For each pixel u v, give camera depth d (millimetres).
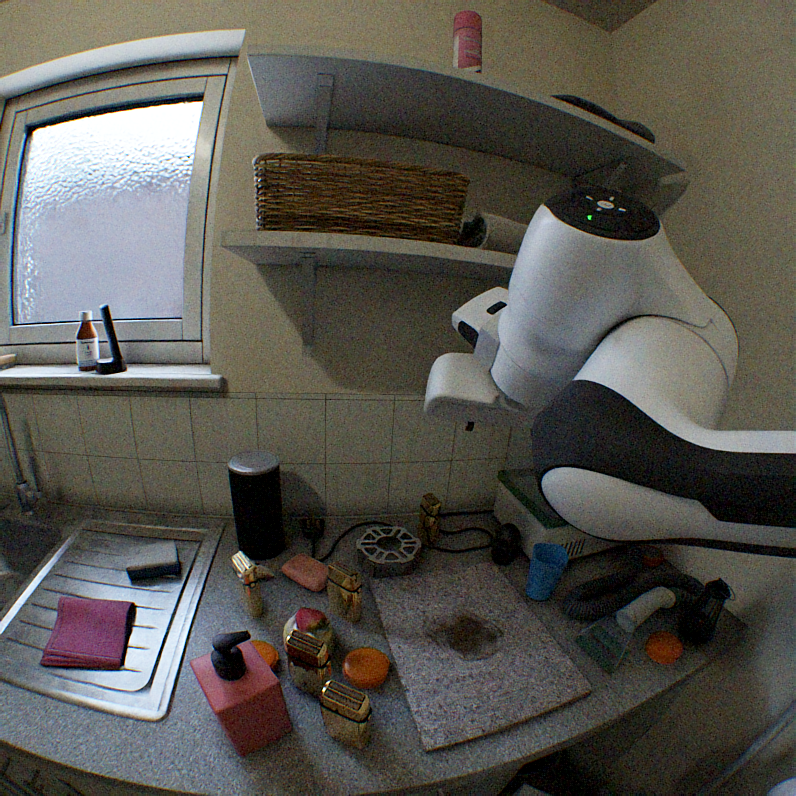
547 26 643
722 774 264
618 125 519
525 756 297
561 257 184
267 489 632
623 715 337
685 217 619
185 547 648
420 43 614
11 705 201
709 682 456
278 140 623
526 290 221
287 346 735
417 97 502
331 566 521
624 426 142
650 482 131
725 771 263
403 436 830
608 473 144
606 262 169
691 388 150
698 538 129
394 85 467
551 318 216
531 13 626
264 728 291
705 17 378
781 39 248
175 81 610
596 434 150
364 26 579
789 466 85
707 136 506
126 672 341
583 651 458
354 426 800
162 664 372
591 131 518
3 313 635
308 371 757
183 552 635
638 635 470
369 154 670
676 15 445
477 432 869
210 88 640
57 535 583
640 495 137
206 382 682
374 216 494
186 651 409
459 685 407
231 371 722
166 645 407
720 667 445
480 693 392
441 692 395
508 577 654
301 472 801
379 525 821
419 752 311
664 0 453
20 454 627
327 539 750
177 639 424
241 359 721
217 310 686
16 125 503
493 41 638
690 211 602
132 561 529
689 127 544
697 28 412
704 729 415
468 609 559
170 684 344
